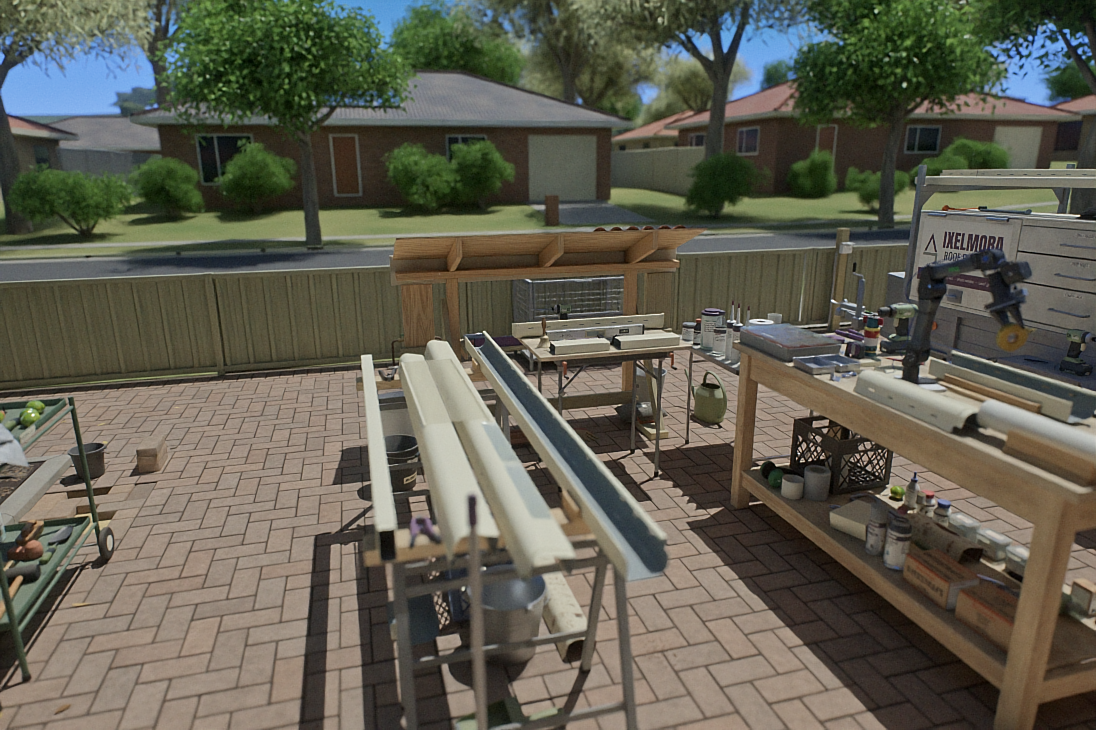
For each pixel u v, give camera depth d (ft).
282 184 74.276
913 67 57.494
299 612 9.307
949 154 97.483
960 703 7.632
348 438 15.386
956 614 7.900
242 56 46.415
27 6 52.354
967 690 7.840
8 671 8.255
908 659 8.322
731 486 12.150
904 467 13.647
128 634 8.897
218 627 9.036
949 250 14.646
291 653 8.521
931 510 10.157
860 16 64.212
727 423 16.086
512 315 22.211
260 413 17.022
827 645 8.577
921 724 7.350
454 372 10.454
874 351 10.525
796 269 24.434
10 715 7.585
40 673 8.235
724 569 10.229
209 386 19.218
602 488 6.949
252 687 7.966
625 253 15.929
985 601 7.616
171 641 8.757
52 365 19.096
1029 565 6.715
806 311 24.953
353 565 10.413
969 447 7.197
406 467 12.283
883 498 10.797
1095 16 35.709
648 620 9.081
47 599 9.642
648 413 15.846
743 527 11.419
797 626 8.940
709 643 8.635
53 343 18.966
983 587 7.870
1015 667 6.955
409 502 12.377
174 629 8.992
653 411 15.546
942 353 15.043
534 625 8.212
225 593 9.751
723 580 9.957
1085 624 7.790
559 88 154.316
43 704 7.739
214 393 18.631
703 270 23.578
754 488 11.548
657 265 15.875
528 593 8.764
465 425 8.484
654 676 8.082
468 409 8.826
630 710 6.716
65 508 12.268
